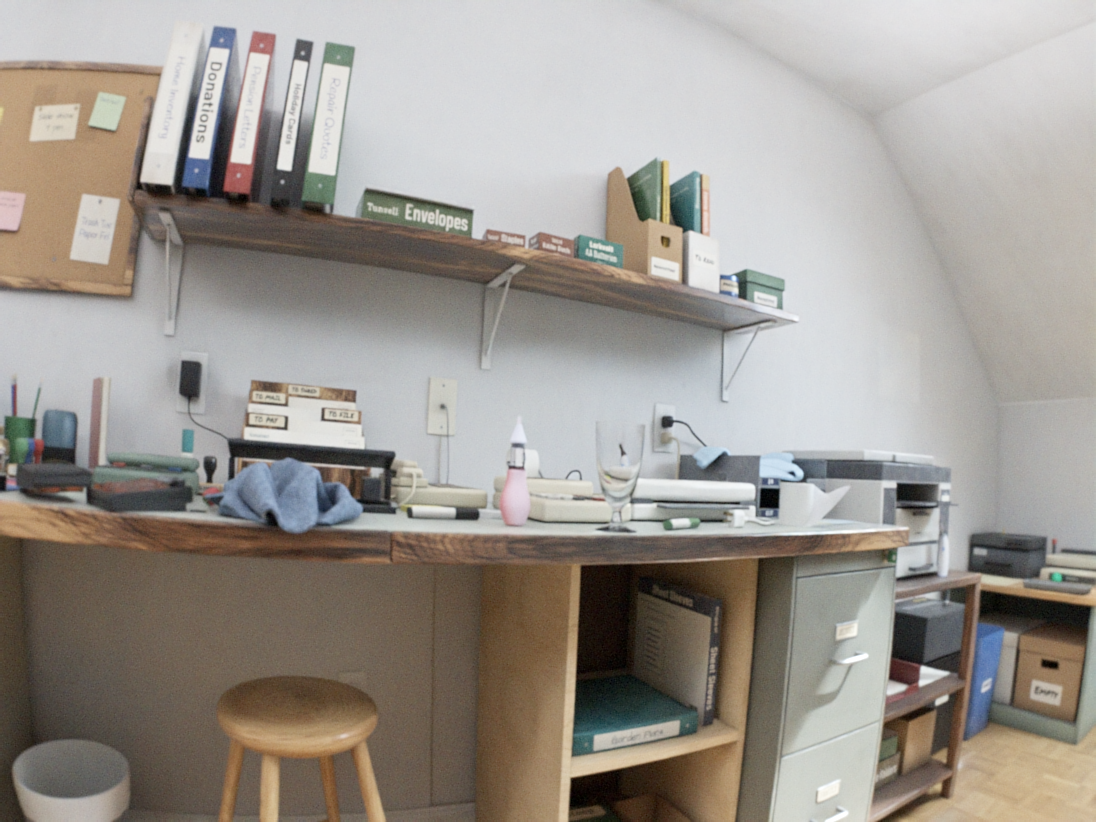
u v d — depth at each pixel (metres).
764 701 1.195
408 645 1.447
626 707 1.243
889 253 2.276
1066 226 1.864
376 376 1.432
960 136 2.020
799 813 1.175
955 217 2.273
